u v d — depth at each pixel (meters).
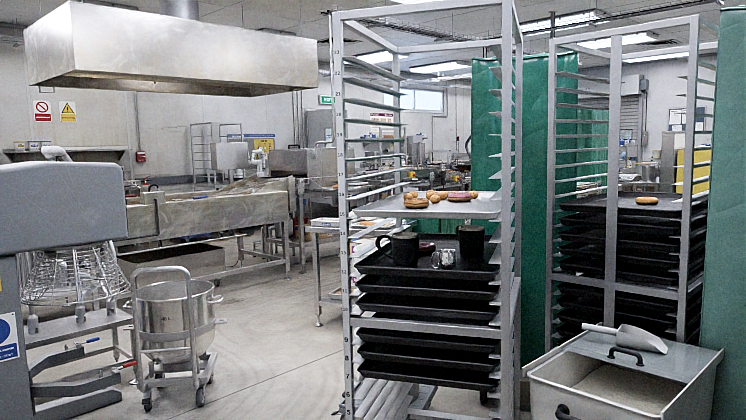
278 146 9.689
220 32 4.670
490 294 1.580
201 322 2.873
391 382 2.136
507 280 1.543
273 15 6.582
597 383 1.900
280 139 9.711
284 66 5.179
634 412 1.439
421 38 8.262
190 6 4.928
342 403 2.587
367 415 1.880
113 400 2.933
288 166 6.045
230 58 4.756
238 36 4.799
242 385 3.120
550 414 1.628
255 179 6.090
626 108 11.631
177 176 8.325
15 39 6.506
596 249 2.293
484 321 1.897
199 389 2.864
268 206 5.336
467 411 2.750
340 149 1.653
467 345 1.617
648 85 11.216
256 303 4.759
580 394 1.539
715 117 1.741
